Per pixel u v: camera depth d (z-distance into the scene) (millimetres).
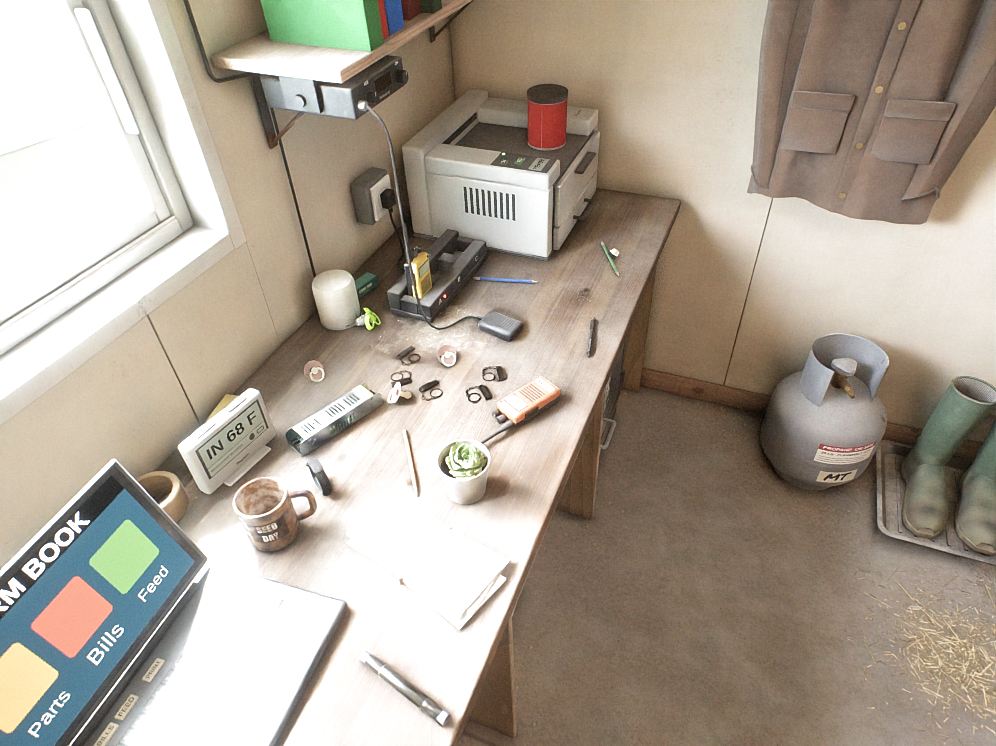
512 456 1223
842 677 1657
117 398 1122
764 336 2130
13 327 1010
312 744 873
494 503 1145
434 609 1004
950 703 1609
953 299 1844
